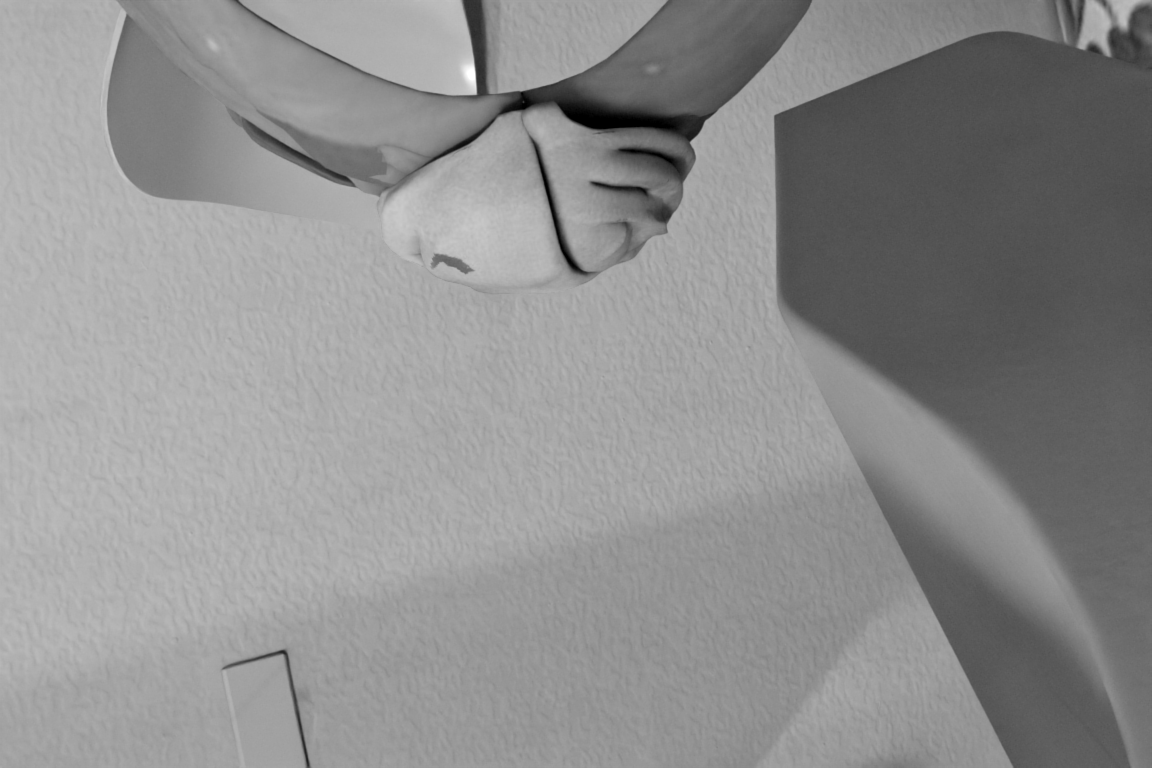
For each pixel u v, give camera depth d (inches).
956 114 4.06
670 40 14.06
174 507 23.08
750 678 26.26
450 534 24.54
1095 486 2.83
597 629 25.33
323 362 23.95
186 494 23.15
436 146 14.37
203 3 13.82
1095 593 2.67
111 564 22.73
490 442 24.84
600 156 14.12
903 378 3.26
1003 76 4.11
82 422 22.68
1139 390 2.96
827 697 26.75
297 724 23.41
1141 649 2.56
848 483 27.09
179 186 22.34
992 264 3.46
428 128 14.32
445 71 24.04
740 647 26.22
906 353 3.32
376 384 24.23
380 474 24.19
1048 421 2.99
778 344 26.73
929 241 3.63
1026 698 3.74
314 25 23.37
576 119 14.56
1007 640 3.58
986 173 3.77
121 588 22.76
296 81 13.98
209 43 13.93
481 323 24.88
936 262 3.55
